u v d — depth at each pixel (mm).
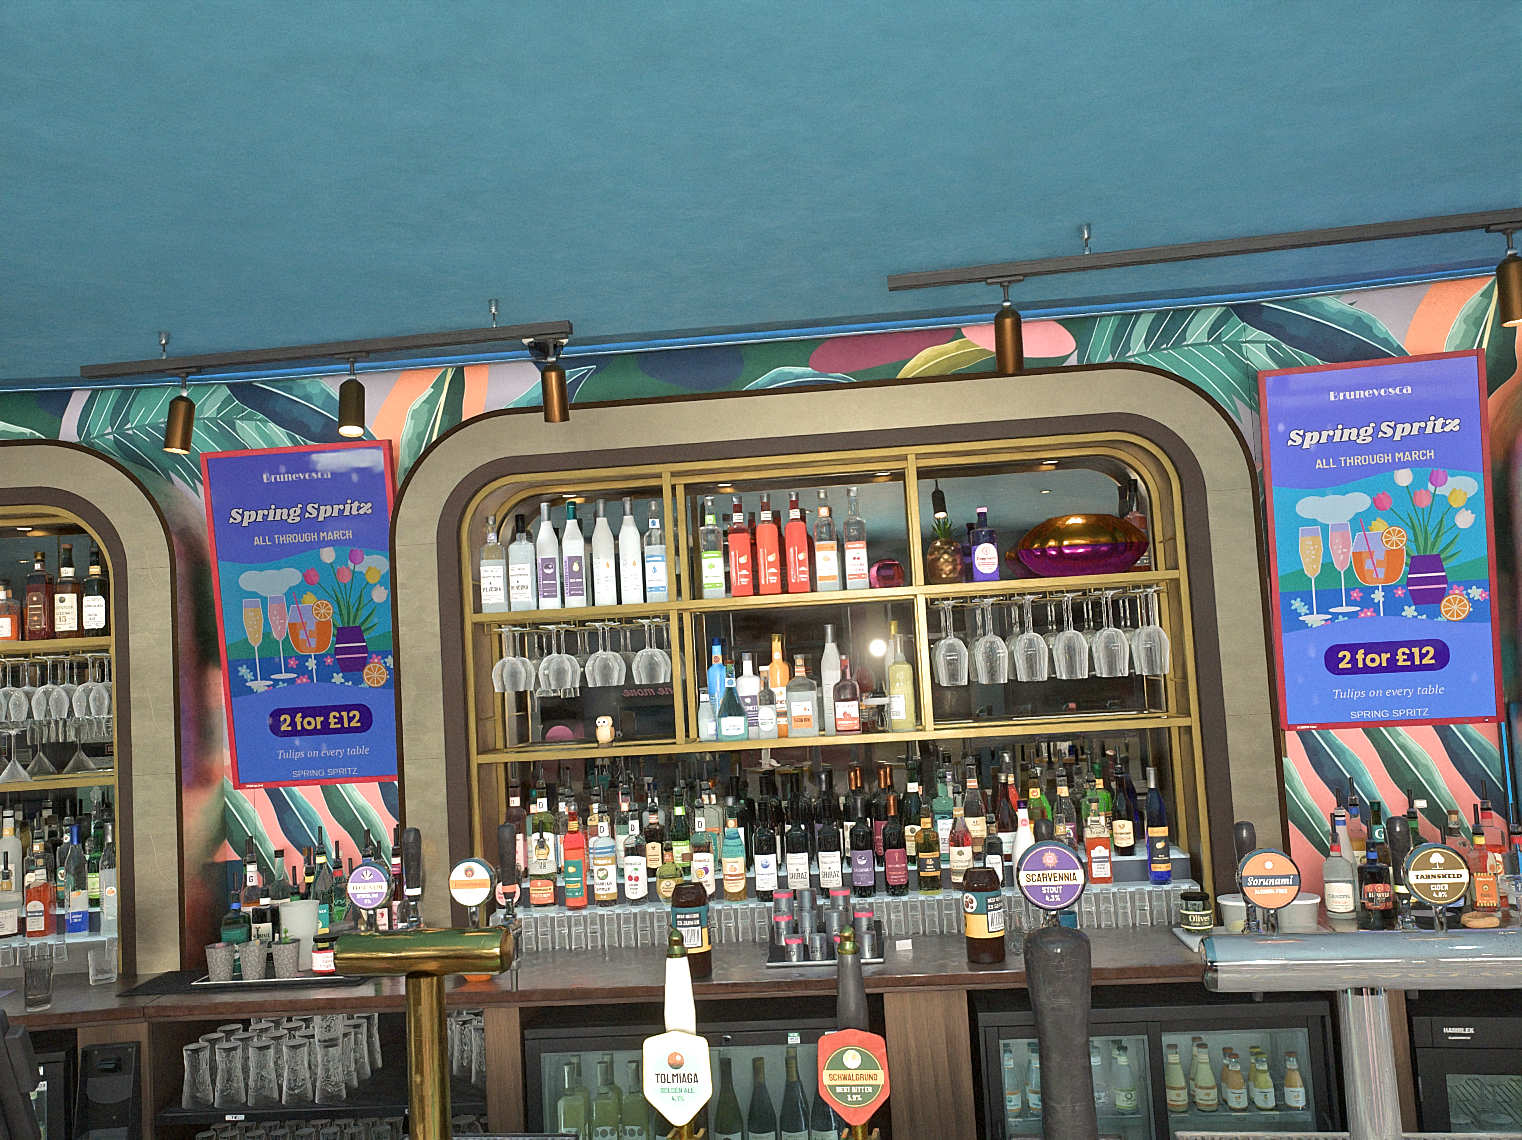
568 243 2663
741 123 2120
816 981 3458
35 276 2681
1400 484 3943
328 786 4414
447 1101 2020
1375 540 3971
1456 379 3886
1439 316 4124
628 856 4054
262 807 4429
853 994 1897
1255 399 4235
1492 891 3717
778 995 3475
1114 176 2465
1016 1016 3442
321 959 3761
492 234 2582
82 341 3187
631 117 2072
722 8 1744
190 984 3818
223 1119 3626
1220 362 4254
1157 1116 3398
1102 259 2713
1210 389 4251
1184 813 4134
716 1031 3508
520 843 4183
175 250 2571
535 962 3844
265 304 2966
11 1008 3677
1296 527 4015
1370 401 3941
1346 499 3979
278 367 3634
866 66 1941
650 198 2434
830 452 4014
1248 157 2409
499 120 2054
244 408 4526
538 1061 3537
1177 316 4276
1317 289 4201
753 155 2257
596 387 4425
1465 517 3912
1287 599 4040
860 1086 1869
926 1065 3450
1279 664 4054
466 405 4460
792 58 1901
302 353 3075
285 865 4409
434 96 1957
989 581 3949
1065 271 2752
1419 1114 3357
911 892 4031
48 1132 3598
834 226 2655
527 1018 3628
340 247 2608
